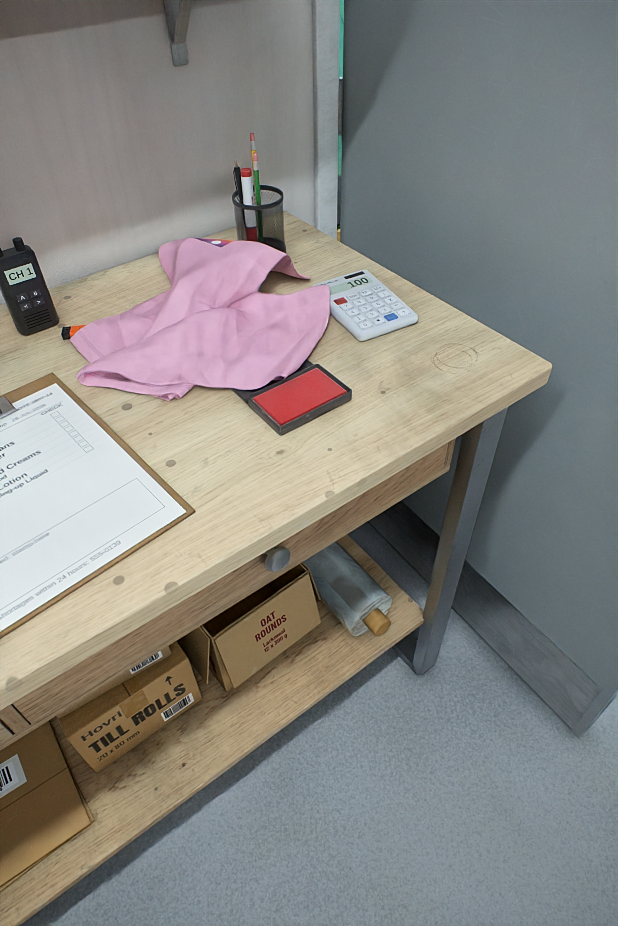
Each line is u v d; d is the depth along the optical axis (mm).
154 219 1005
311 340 819
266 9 920
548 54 742
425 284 1108
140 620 567
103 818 1026
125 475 665
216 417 736
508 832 1206
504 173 867
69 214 920
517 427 1066
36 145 841
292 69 999
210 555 594
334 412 738
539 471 1067
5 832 1001
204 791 1272
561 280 864
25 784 1052
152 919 1122
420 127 960
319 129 1080
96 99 853
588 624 1132
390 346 830
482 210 928
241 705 1155
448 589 1178
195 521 624
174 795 1048
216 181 1033
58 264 953
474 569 1379
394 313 859
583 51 707
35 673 520
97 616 550
